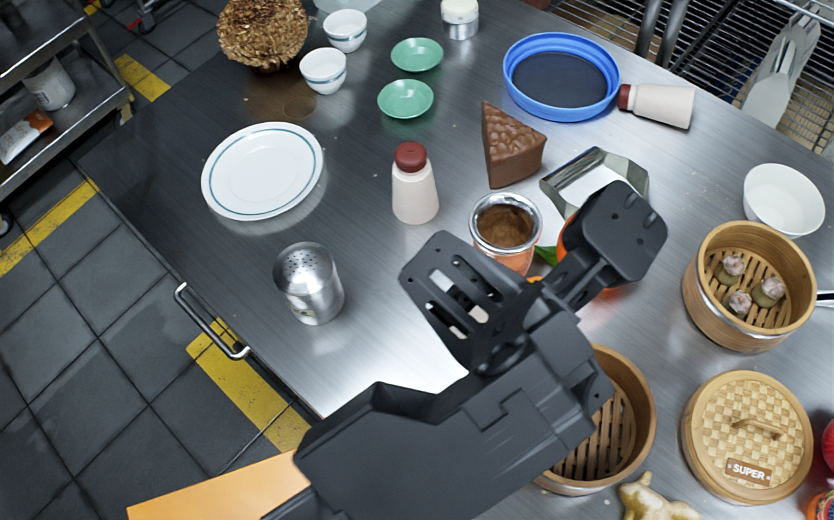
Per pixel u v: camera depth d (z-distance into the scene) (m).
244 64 0.945
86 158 0.866
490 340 0.257
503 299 0.339
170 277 1.683
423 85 0.850
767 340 0.573
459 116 0.837
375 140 0.825
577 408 0.223
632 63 0.874
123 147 0.869
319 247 0.637
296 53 0.946
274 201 0.773
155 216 0.788
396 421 0.224
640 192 0.737
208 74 0.941
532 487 0.564
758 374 0.571
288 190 0.782
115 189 0.823
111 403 1.483
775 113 0.949
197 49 2.262
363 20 0.910
